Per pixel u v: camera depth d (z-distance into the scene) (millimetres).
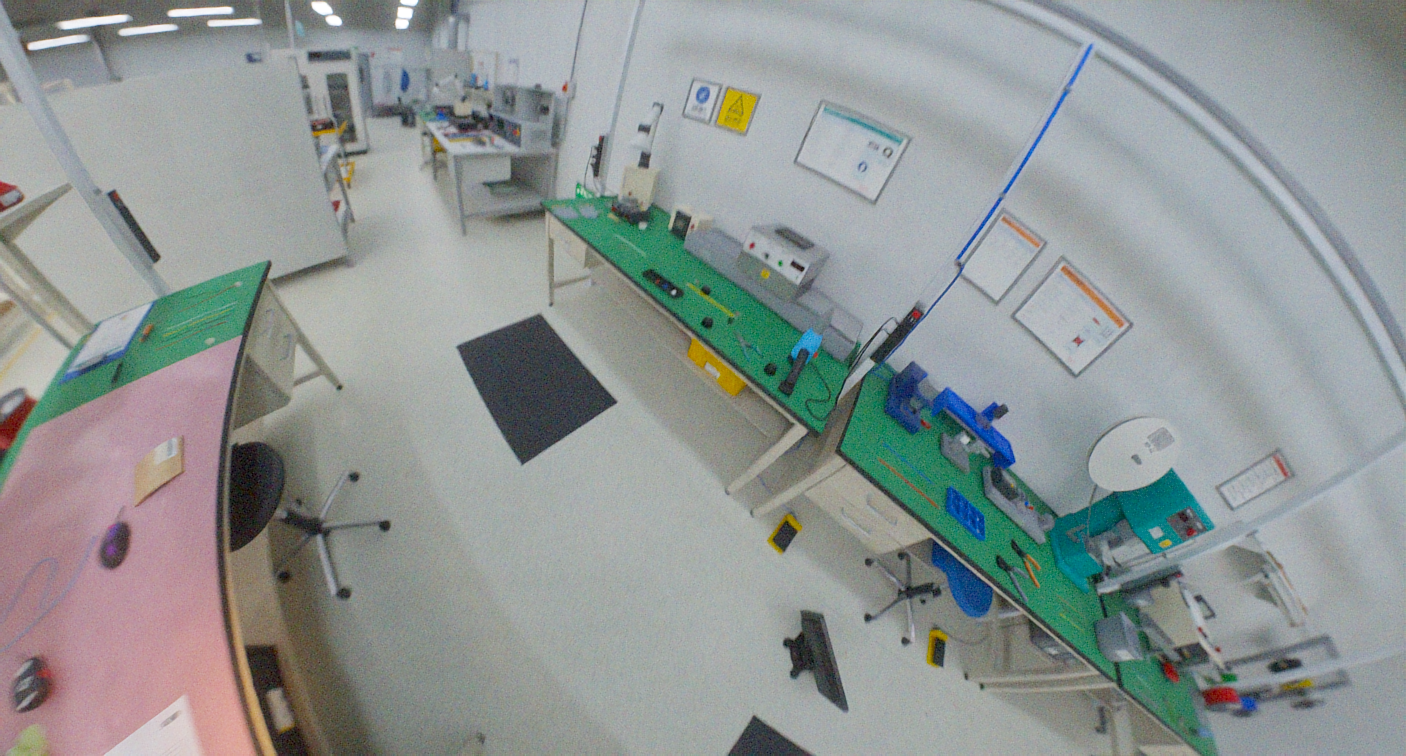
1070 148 500
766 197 1377
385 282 1452
